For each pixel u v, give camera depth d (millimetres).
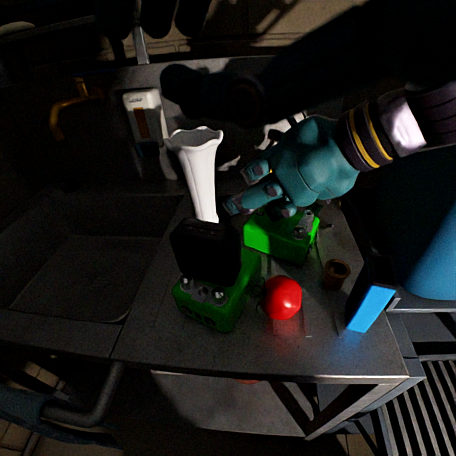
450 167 291
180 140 358
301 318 326
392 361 270
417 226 363
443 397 452
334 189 321
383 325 308
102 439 388
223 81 151
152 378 788
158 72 494
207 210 399
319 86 111
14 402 247
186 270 320
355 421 542
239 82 136
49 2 403
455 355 511
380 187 487
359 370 266
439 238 329
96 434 407
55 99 544
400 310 387
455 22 53
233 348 299
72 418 243
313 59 104
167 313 343
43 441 809
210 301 300
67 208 672
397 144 242
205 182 361
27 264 590
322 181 286
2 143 715
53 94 536
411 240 379
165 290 374
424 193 344
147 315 341
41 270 631
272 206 363
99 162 654
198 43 609
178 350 299
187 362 287
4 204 735
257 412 696
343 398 387
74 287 581
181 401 729
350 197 612
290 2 531
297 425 661
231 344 303
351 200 617
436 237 332
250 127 149
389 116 228
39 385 628
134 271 617
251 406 710
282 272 393
